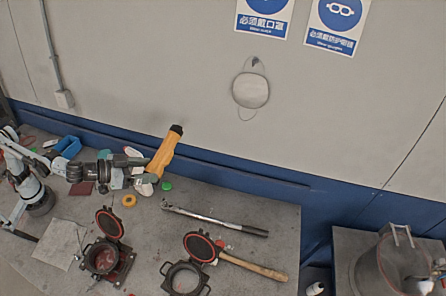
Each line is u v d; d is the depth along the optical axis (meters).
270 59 0.604
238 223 0.832
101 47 0.696
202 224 0.810
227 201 0.914
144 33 0.633
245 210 0.886
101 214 0.607
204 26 0.584
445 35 0.395
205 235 0.584
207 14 0.559
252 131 0.783
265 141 0.797
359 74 0.556
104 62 0.737
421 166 0.676
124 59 0.711
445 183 0.686
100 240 0.672
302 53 0.568
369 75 0.548
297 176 0.868
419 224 0.883
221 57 0.636
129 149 0.749
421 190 0.746
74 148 0.987
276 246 0.762
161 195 0.894
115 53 0.702
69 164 0.415
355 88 0.586
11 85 0.988
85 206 0.778
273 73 0.630
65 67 0.794
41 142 1.033
